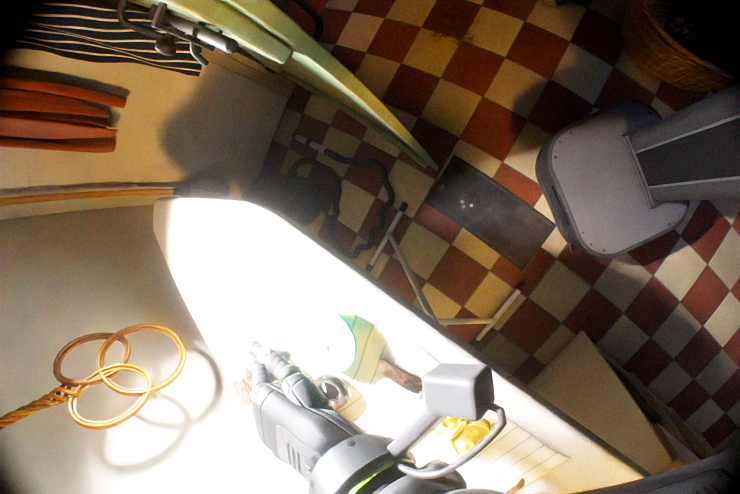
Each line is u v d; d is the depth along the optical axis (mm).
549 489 238
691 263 629
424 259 1135
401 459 110
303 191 1132
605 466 201
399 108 1017
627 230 578
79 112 434
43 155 451
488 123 886
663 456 299
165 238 464
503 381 242
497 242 982
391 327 281
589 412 597
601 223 612
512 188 912
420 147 668
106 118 533
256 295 364
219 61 786
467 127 924
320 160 1235
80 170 589
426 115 978
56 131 398
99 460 259
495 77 822
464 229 1032
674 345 706
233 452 413
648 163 468
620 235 591
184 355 462
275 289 341
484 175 942
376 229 1166
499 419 77
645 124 474
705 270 599
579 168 607
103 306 481
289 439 132
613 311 823
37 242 455
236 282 379
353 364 315
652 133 403
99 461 258
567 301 906
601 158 569
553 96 750
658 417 523
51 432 233
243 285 373
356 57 1025
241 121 1087
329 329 290
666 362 731
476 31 791
